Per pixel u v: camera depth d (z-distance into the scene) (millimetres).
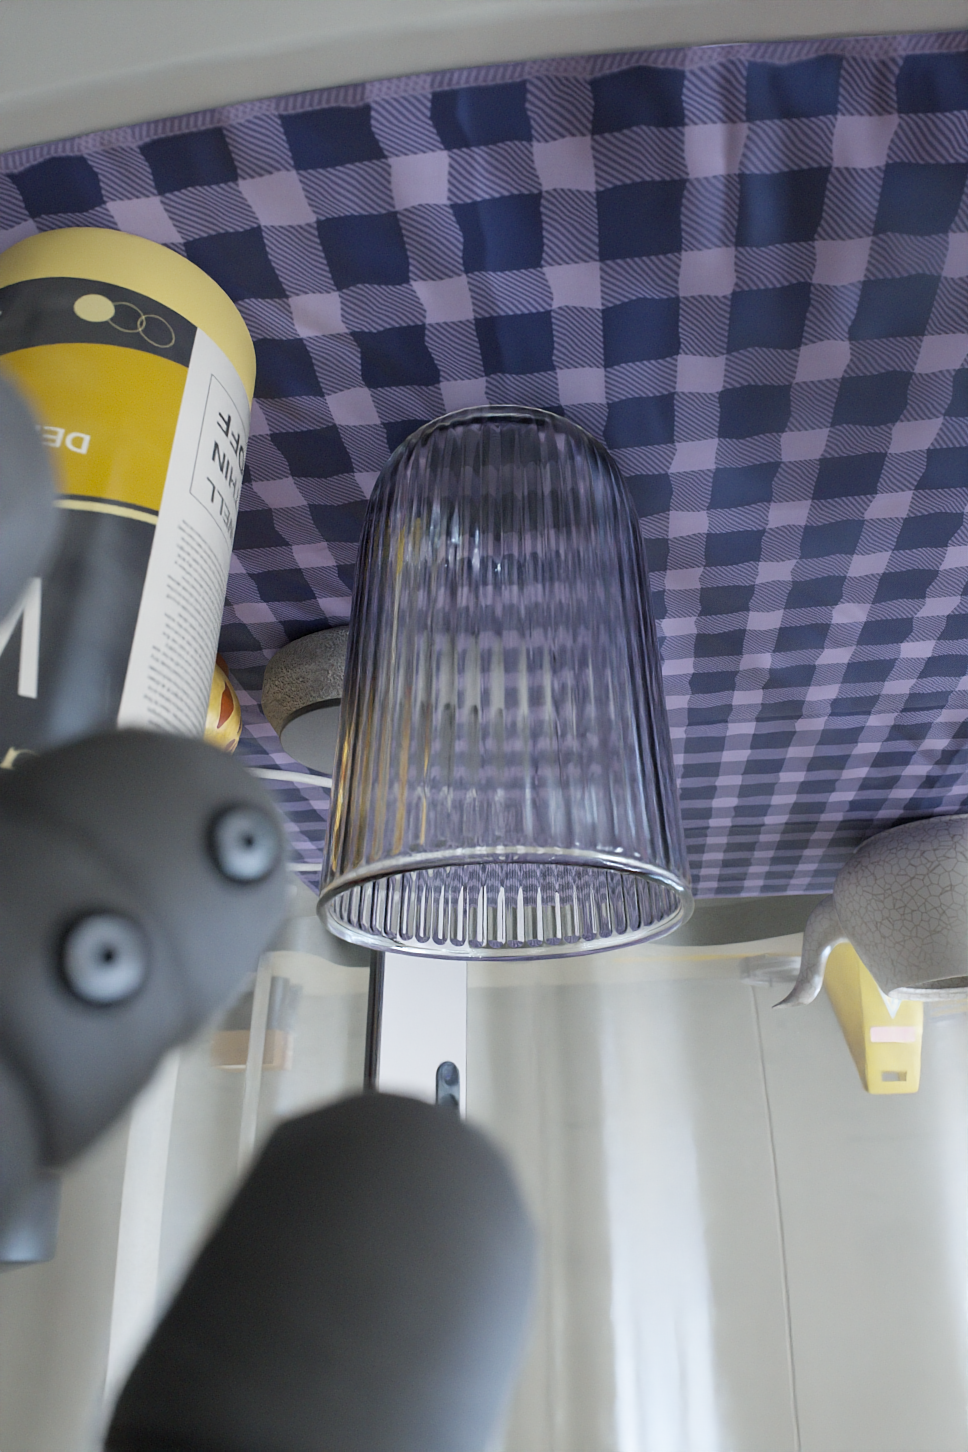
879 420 243
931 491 268
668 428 244
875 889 478
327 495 265
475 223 192
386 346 219
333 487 262
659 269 202
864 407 239
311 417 238
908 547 291
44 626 145
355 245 196
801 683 367
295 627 325
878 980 495
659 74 164
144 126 170
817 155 178
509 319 213
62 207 184
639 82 166
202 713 173
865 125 172
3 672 139
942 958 455
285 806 471
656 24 157
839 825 508
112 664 151
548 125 173
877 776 449
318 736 331
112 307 177
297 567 294
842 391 234
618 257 199
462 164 180
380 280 203
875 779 452
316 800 465
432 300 208
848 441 249
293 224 191
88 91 163
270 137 174
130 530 161
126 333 176
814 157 179
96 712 146
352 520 274
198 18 167
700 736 407
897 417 242
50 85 163
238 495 200
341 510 270
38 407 162
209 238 193
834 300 209
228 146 175
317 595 308
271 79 164
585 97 168
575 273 203
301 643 319
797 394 234
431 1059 555
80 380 167
